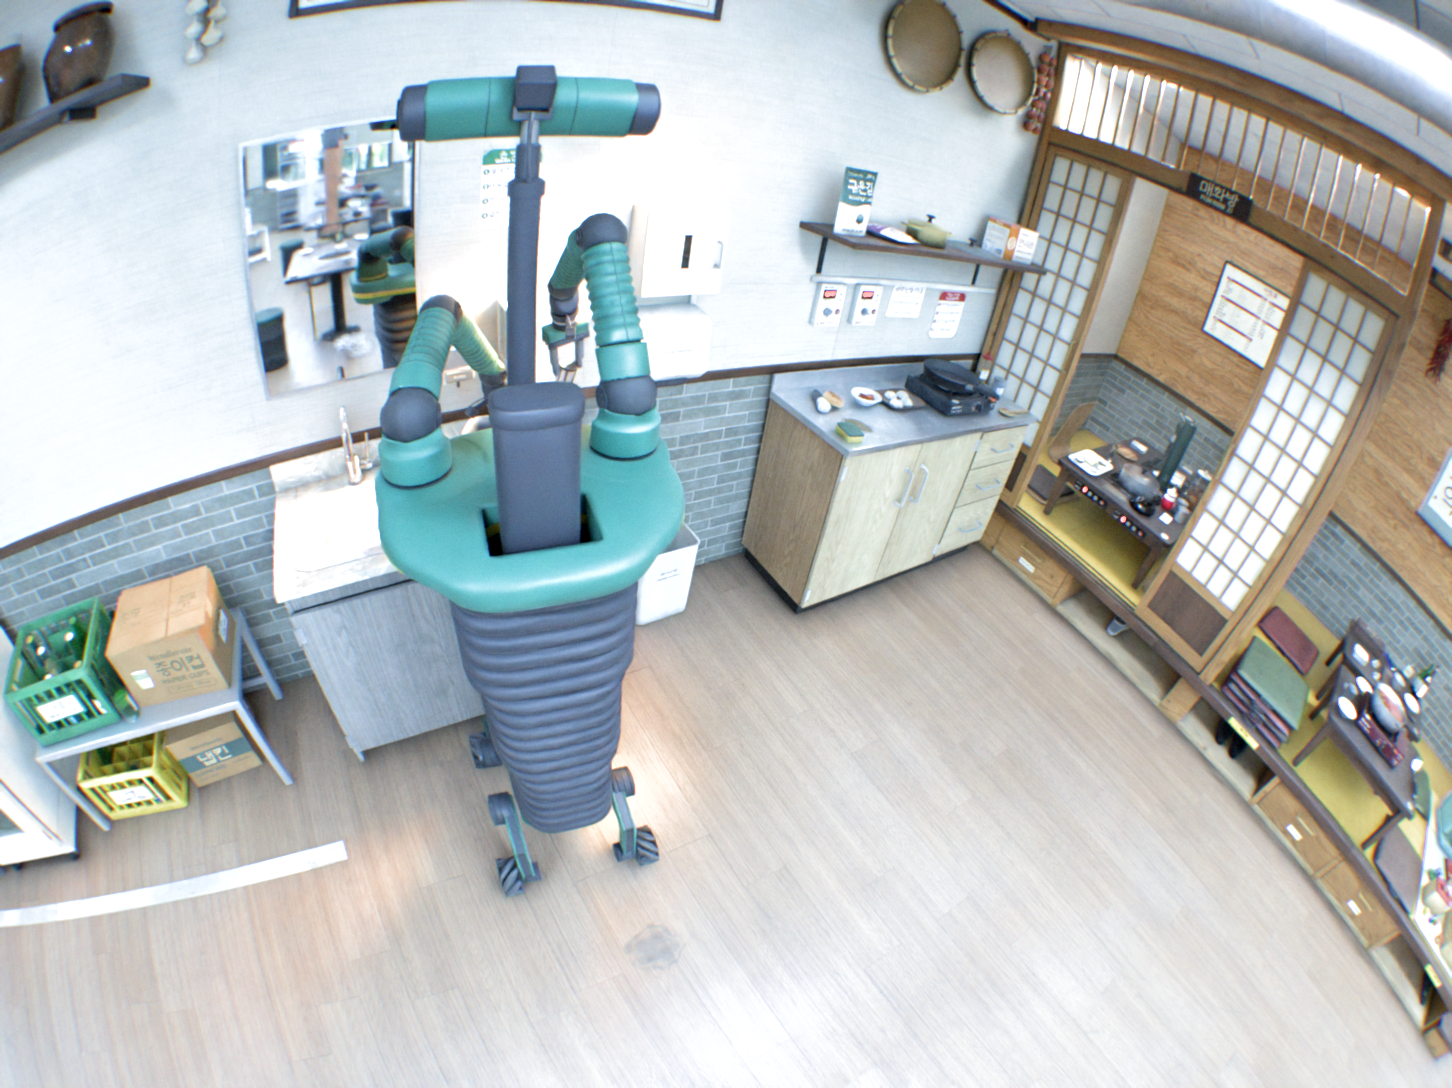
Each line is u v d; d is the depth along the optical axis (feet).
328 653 4.902
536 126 2.396
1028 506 10.302
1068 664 8.778
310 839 5.129
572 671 3.600
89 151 2.166
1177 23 3.470
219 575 5.257
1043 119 6.885
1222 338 10.105
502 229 4.998
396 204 4.256
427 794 5.903
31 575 3.604
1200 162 5.373
